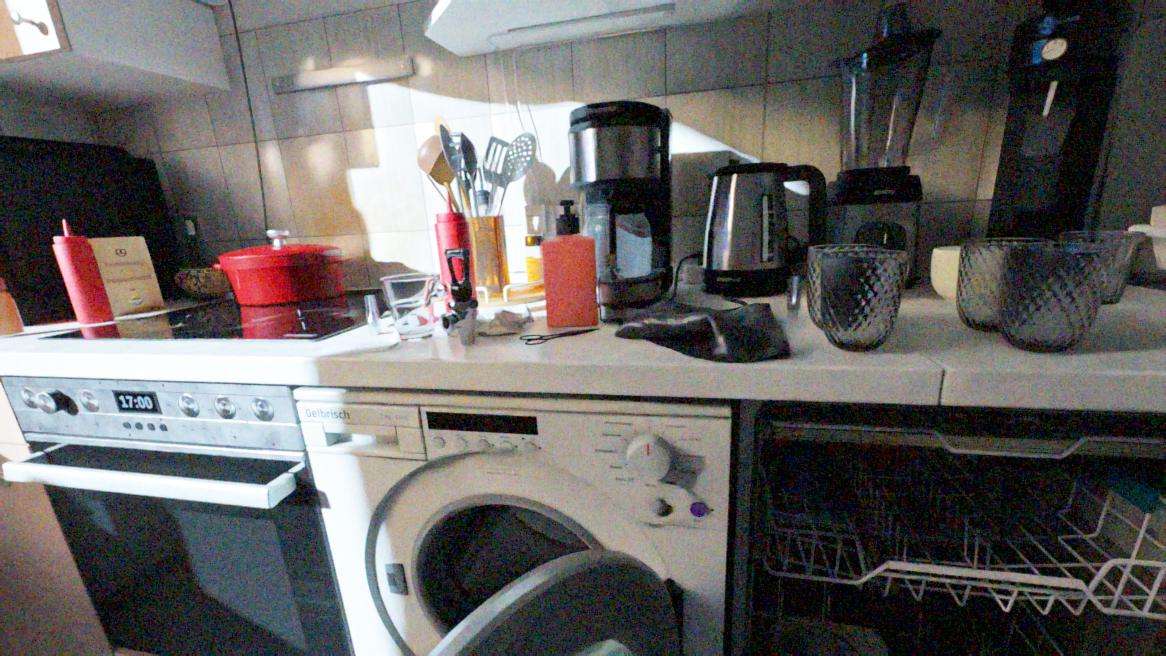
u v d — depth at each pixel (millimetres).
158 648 959
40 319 1030
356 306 1003
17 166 992
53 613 1013
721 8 903
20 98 1203
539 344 642
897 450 982
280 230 1122
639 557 649
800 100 965
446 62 1102
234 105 1255
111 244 1058
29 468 805
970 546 1092
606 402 578
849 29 915
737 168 838
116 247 1065
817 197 824
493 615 397
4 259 974
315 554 777
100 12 970
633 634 504
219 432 749
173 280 1289
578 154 783
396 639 792
